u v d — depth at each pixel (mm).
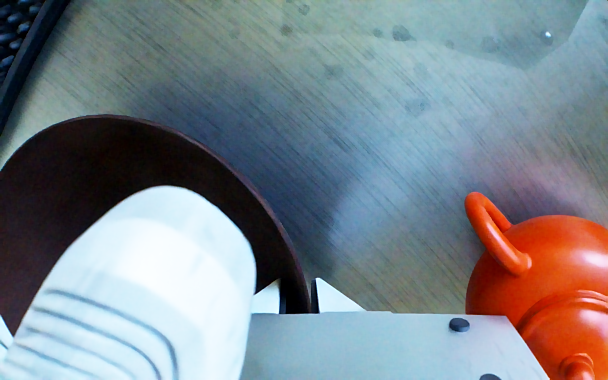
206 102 173
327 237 212
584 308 146
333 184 194
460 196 188
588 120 152
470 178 182
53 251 217
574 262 147
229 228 60
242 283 56
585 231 149
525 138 165
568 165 168
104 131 154
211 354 53
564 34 129
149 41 153
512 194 183
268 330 132
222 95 171
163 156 183
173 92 171
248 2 140
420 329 136
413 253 211
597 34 125
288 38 151
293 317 138
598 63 134
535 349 157
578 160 165
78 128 145
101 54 157
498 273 162
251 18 145
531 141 165
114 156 181
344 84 163
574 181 172
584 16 122
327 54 154
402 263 215
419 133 172
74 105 175
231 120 179
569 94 147
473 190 185
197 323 50
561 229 151
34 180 172
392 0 134
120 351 51
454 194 188
